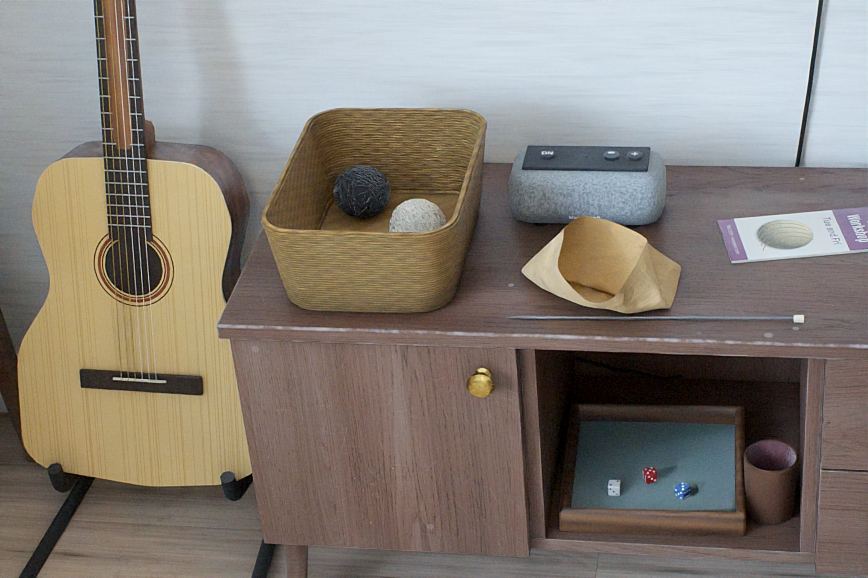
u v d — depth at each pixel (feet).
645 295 6.910
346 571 8.327
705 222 7.537
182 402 8.269
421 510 7.566
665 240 7.441
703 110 7.964
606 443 8.095
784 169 7.860
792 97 7.857
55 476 8.338
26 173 8.769
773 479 7.434
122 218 7.985
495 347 6.996
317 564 8.384
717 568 8.148
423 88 8.140
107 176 7.910
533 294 7.175
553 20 7.847
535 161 7.507
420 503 7.546
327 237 6.923
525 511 7.473
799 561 7.457
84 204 8.017
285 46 8.141
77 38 8.302
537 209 7.517
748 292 7.067
